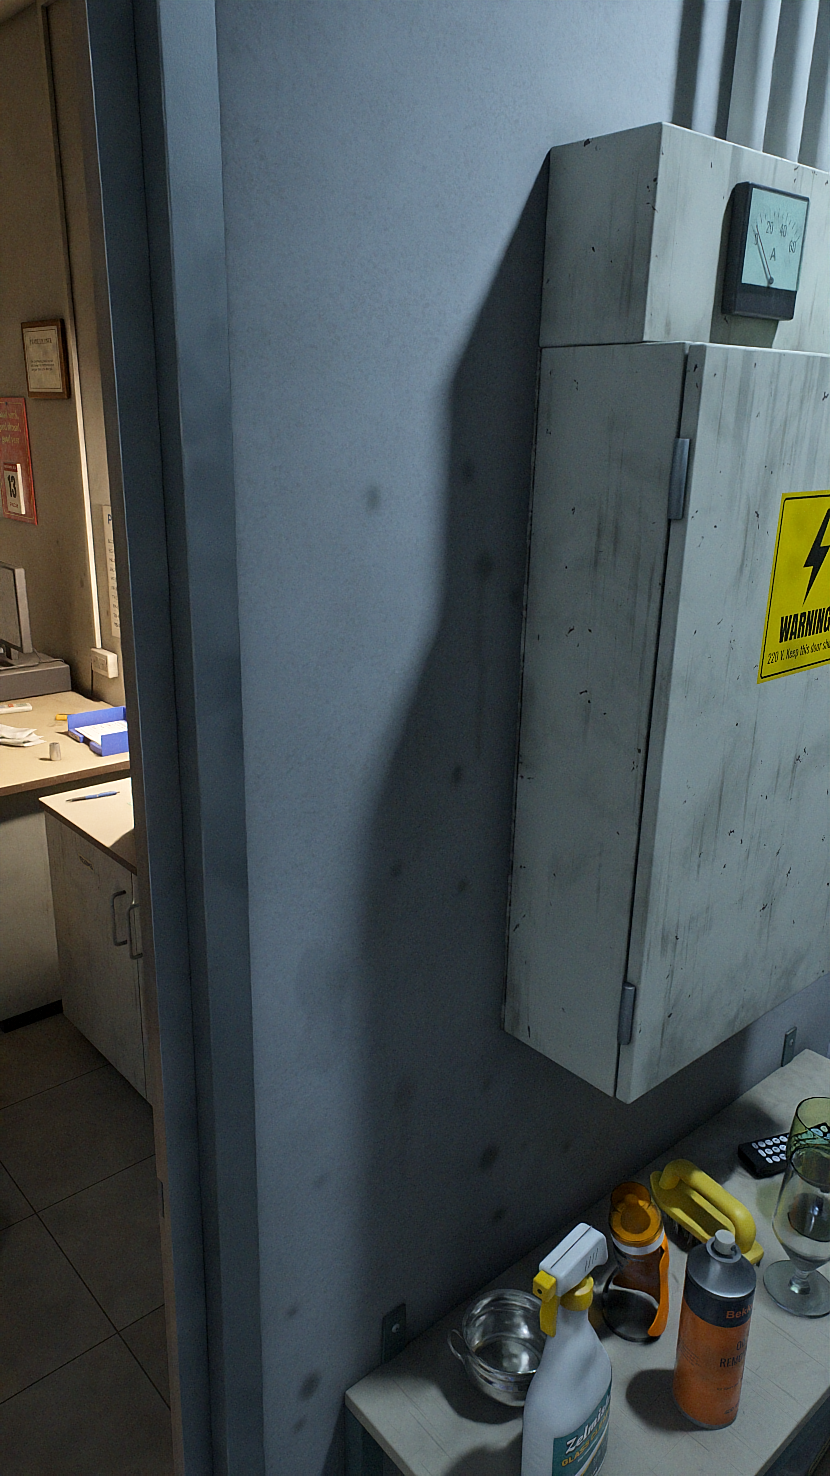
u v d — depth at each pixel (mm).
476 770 965
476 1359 1041
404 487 823
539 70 810
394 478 814
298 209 702
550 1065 1175
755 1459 1011
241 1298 922
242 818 790
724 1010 1058
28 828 2781
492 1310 1116
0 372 3595
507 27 780
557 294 856
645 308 797
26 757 2909
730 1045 1474
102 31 617
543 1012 1037
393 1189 1039
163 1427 1811
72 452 3290
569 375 862
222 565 724
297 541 768
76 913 2672
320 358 742
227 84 650
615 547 860
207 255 661
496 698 959
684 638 842
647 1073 983
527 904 1024
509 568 927
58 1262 2147
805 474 902
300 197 701
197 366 675
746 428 825
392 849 917
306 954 879
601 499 861
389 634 851
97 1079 2720
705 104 946
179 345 664
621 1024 946
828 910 1169
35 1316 2022
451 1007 1029
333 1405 1061
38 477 3529
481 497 882
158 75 619
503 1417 1043
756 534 875
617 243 804
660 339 817
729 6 935
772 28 881
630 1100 974
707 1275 1000
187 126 634
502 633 942
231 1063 845
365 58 708
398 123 738
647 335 806
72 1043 2871
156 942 801
